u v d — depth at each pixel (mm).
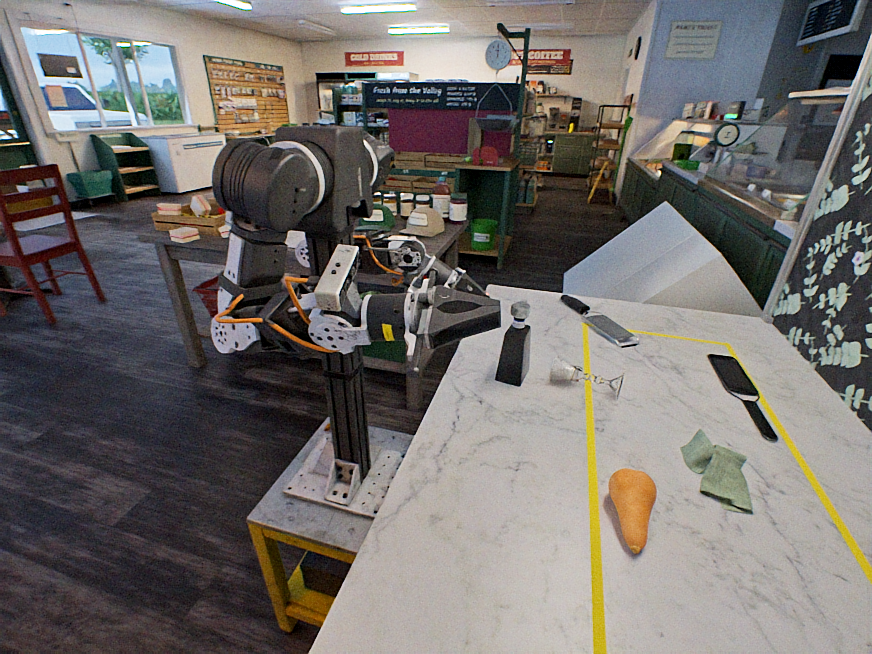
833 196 1028
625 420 835
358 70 9955
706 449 716
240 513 1468
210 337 2231
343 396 869
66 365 2274
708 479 688
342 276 448
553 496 667
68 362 2301
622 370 997
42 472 1603
